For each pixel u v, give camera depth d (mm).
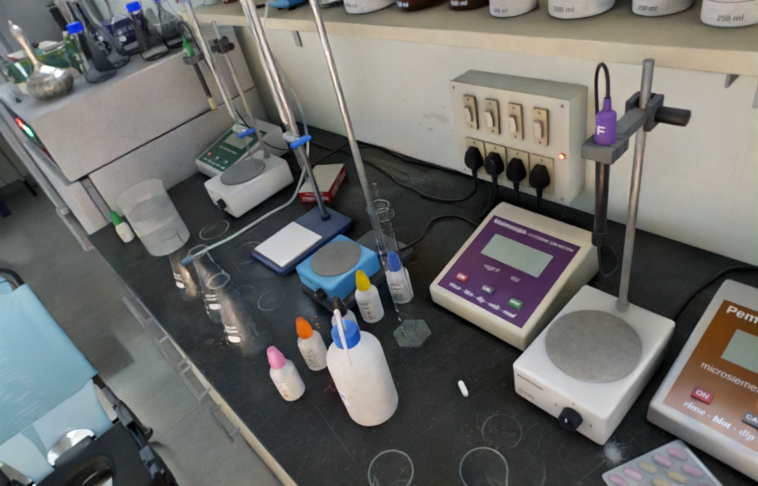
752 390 566
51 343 1534
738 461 545
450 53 985
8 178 4082
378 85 1208
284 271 1010
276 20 1000
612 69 765
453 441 665
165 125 1442
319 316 905
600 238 529
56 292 2858
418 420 701
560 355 641
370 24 808
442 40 716
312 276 899
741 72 469
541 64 851
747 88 649
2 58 2604
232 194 1189
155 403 2047
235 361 867
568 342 653
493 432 662
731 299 637
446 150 1161
